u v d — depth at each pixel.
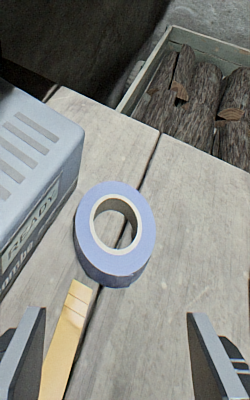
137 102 1.162
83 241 0.201
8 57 0.478
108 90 1.155
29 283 0.193
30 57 0.541
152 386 0.164
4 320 0.178
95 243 0.201
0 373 0.077
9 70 0.377
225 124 0.980
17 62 0.507
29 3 0.485
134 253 0.199
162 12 1.632
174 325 0.185
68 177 0.216
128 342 0.176
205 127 0.935
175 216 0.241
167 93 1.025
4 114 0.220
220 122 1.070
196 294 0.199
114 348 0.173
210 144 0.942
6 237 0.154
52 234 0.218
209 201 0.256
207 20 1.529
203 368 0.086
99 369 0.166
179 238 0.227
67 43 0.670
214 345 0.088
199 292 0.200
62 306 0.185
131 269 0.191
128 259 0.195
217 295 0.200
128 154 0.288
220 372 0.079
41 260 0.204
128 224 0.231
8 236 0.156
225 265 0.216
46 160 0.192
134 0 1.086
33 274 0.197
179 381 0.167
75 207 0.237
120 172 0.270
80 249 0.199
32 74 0.376
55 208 0.214
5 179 0.177
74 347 0.170
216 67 1.342
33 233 0.190
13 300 0.185
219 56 1.364
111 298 0.192
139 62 1.325
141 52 1.543
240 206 0.255
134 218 0.224
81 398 0.158
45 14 0.543
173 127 0.998
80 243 0.200
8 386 0.074
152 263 0.211
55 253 0.208
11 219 0.159
